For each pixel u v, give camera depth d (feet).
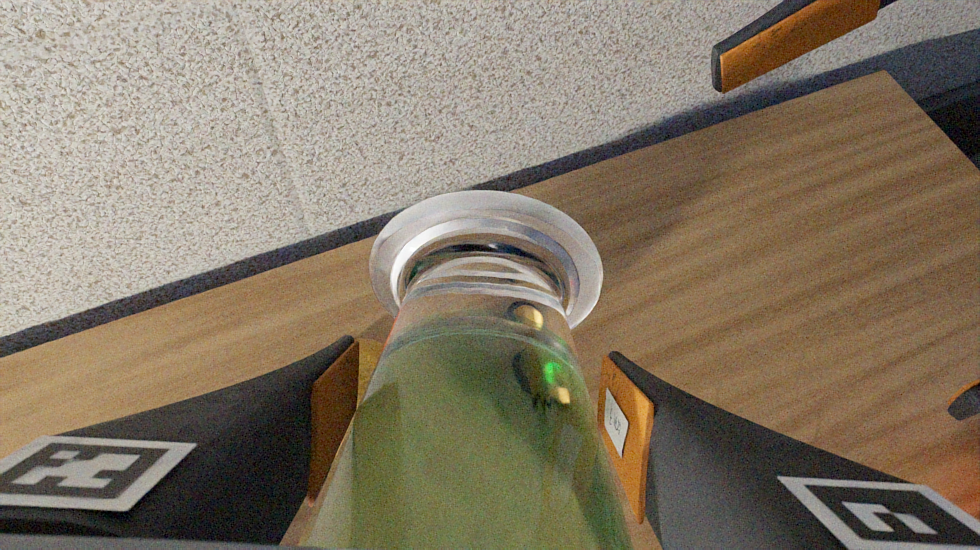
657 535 0.400
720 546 0.297
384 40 1.331
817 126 1.885
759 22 0.637
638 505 0.424
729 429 0.354
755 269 1.669
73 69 1.140
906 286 1.654
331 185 1.595
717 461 0.327
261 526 0.322
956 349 1.579
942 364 1.561
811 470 0.298
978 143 2.751
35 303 1.533
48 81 1.140
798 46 0.669
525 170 1.838
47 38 1.087
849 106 1.921
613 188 1.775
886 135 1.874
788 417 1.495
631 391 0.460
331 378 0.452
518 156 1.775
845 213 1.751
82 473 0.251
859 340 1.585
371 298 1.613
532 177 1.872
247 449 0.313
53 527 0.219
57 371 1.515
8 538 0.187
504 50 1.469
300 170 1.519
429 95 1.489
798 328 1.596
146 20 1.125
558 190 1.769
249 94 1.310
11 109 1.154
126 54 1.154
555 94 1.641
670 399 0.416
